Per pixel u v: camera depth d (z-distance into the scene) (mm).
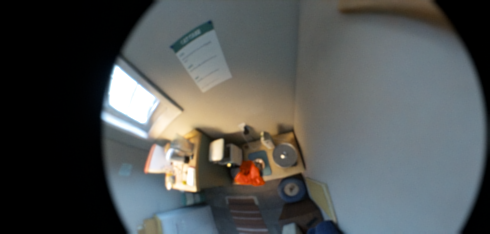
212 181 369
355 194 139
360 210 108
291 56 255
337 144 209
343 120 164
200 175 277
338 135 197
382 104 64
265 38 151
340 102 156
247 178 641
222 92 278
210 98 260
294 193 921
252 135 751
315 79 216
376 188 80
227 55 147
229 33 79
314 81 227
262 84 351
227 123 482
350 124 145
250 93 370
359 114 115
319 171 401
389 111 56
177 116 160
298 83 368
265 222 700
